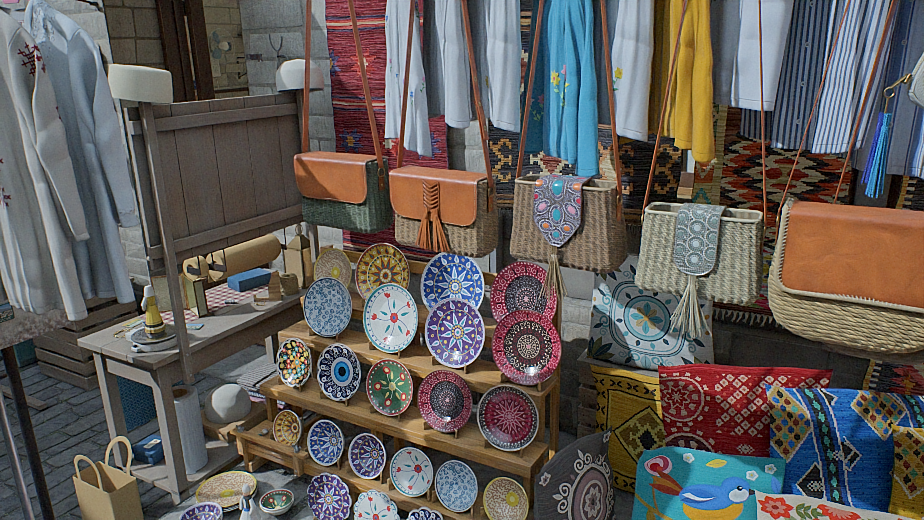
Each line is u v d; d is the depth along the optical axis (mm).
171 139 2196
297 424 2393
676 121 1373
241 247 2598
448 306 2236
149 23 3594
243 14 2921
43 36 1410
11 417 3402
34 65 1302
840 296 1105
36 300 1476
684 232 1217
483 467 2464
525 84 1721
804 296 1142
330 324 2488
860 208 1109
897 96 1226
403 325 2329
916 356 1182
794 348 2149
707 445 2016
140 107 2058
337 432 2286
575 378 2589
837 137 1223
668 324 2158
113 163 1428
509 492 1987
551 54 1538
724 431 2003
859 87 1173
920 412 1853
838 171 1909
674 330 2153
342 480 2196
